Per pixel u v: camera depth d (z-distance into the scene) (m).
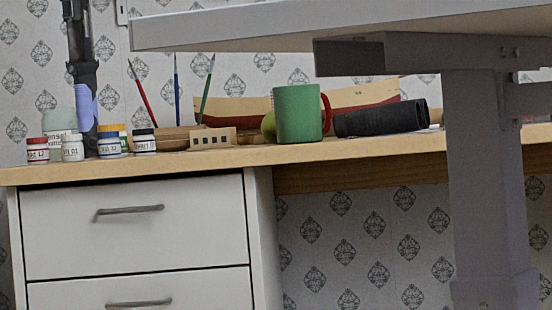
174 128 2.857
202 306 2.539
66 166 2.507
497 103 1.369
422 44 1.201
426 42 1.209
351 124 2.582
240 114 2.939
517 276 1.373
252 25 1.094
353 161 3.060
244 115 2.939
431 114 3.080
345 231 3.113
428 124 2.658
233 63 3.119
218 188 2.534
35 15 3.139
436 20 1.062
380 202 3.108
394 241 3.108
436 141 2.473
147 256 2.543
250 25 1.095
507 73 1.387
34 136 3.144
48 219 2.551
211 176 2.534
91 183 3.100
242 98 2.934
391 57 1.142
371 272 3.112
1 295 3.155
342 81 3.107
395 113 2.556
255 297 2.534
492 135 1.372
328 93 2.925
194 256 2.538
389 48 1.139
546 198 3.090
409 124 2.553
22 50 3.142
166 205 2.539
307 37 1.145
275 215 3.062
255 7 1.092
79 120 2.868
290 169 3.067
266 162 2.489
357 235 3.112
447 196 3.101
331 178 3.063
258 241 2.532
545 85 1.359
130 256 2.544
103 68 3.134
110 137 2.615
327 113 2.691
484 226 1.379
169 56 3.126
